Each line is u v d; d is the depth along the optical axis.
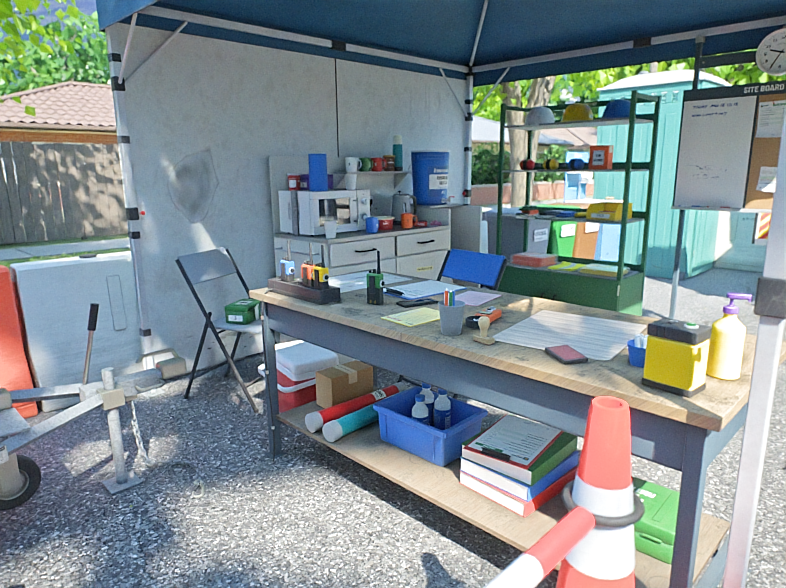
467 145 4.926
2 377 2.844
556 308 2.012
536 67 4.419
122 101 2.866
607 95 6.481
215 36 3.228
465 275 2.995
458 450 2.072
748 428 1.028
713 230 6.672
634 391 1.264
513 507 1.758
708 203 3.616
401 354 1.814
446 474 1.976
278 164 3.535
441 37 4.275
